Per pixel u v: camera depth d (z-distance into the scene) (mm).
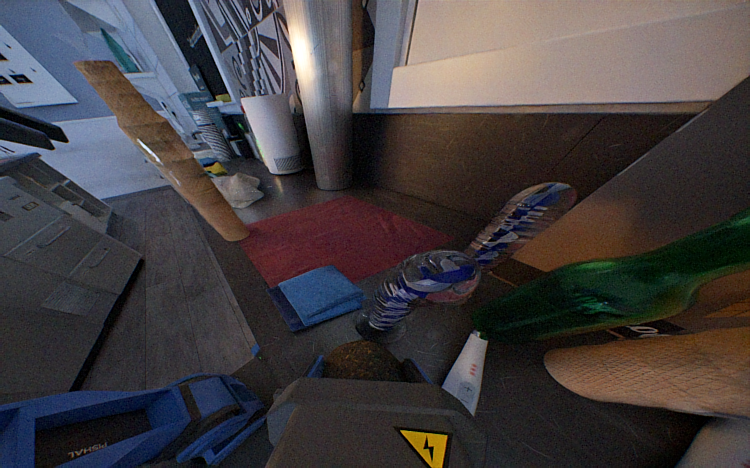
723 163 106
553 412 154
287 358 203
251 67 680
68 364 960
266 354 208
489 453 140
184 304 1384
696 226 123
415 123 356
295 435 79
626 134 201
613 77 185
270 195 554
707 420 139
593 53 186
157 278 1626
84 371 1054
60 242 1176
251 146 868
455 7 241
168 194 3245
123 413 308
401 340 208
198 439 335
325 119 391
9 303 878
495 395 165
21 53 1960
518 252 218
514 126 261
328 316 227
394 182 481
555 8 193
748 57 142
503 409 158
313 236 372
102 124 2553
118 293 1376
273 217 447
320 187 552
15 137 195
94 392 270
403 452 70
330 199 499
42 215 1163
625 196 138
